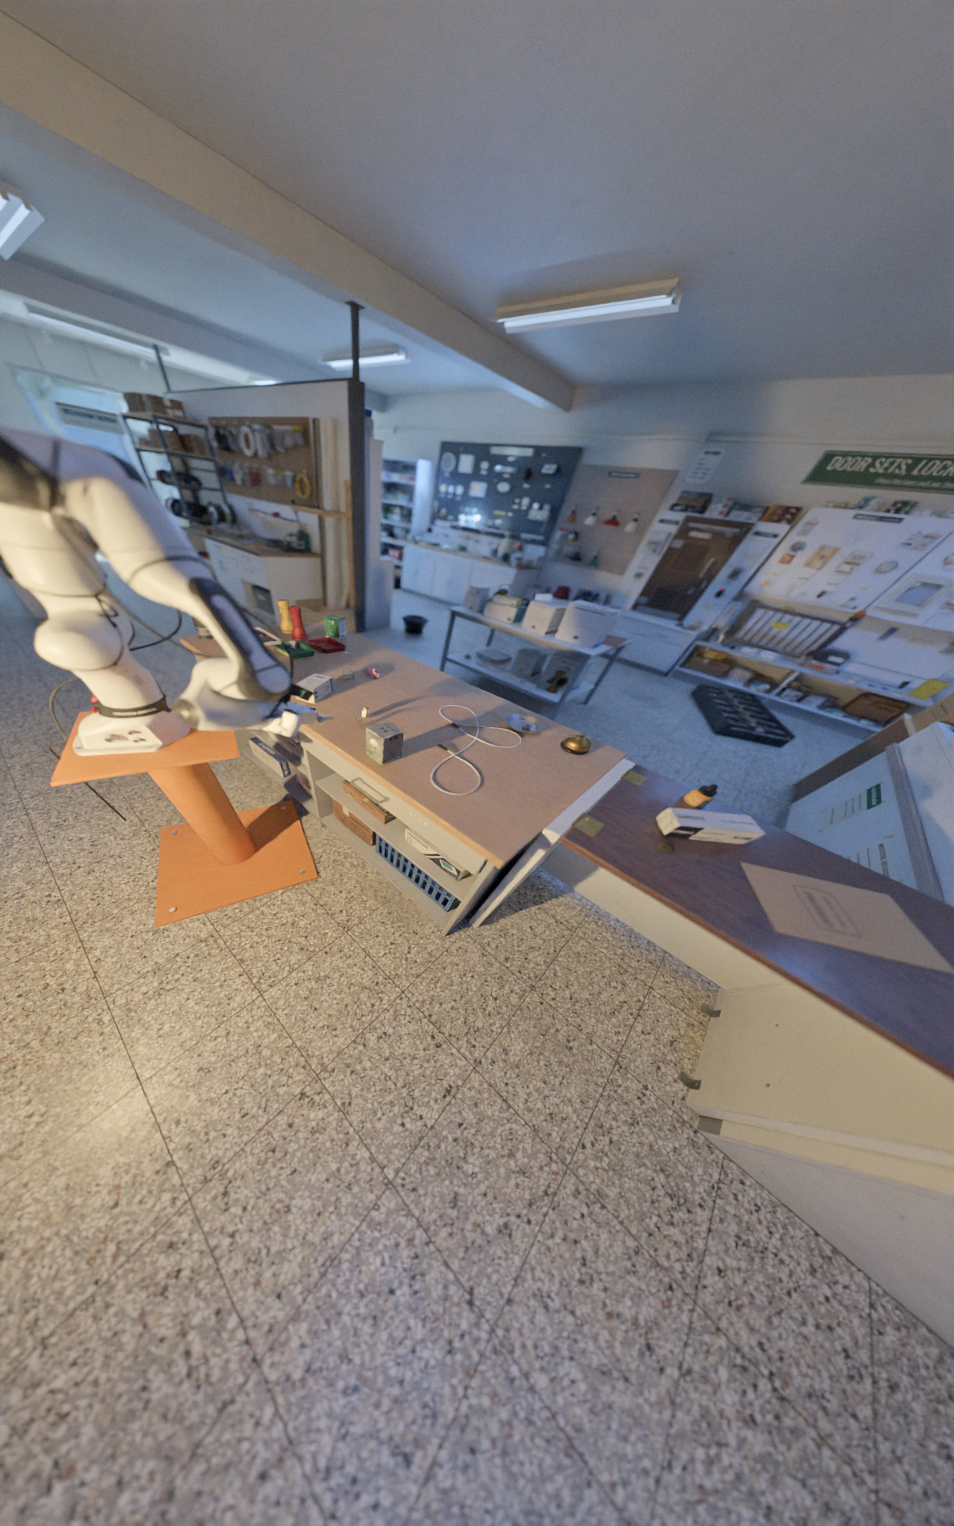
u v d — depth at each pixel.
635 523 3.760
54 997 1.015
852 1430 0.648
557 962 1.269
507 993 1.167
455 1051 1.027
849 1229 0.747
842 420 2.729
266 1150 0.832
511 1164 0.862
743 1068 0.936
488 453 4.421
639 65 1.046
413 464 5.180
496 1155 0.871
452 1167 0.846
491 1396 0.633
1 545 0.534
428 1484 0.570
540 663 2.916
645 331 2.417
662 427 3.368
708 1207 0.844
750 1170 0.884
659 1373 0.670
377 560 3.594
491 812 0.803
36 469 0.426
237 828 1.288
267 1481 0.558
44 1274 0.675
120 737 0.820
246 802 1.706
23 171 1.820
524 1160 0.870
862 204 1.351
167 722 0.859
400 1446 0.591
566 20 0.975
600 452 3.757
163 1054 0.945
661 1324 0.711
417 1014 1.089
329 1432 0.593
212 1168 0.801
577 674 2.371
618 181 1.404
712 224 1.531
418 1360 0.651
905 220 1.387
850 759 2.037
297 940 1.222
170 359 4.756
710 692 3.435
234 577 3.808
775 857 0.773
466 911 1.186
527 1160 0.870
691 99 1.108
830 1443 0.636
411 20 1.023
